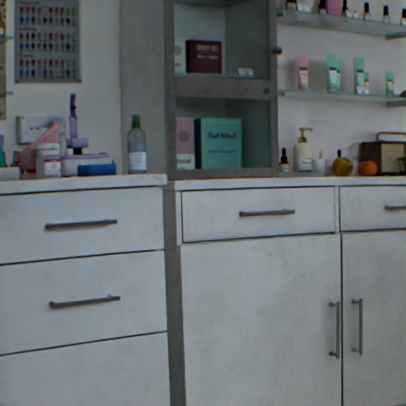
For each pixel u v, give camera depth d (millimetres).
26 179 2259
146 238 2358
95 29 2628
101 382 2349
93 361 2324
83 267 2262
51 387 2263
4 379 2181
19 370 2202
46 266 2200
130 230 2325
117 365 2369
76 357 2293
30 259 2170
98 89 2675
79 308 2275
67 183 2171
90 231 2256
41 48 2531
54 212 2187
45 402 2260
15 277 2154
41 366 2237
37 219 2163
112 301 2329
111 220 2243
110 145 2736
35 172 2271
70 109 2456
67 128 2639
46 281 2207
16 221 2130
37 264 2184
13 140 2541
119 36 2682
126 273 2340
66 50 2581
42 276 2198
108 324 2333
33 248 2170
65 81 2600
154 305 2407
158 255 2388
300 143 3039
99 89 2677
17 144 2552
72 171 2372
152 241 2370
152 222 2360
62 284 2235
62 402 2289
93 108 2678
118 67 2701
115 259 2313
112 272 2314
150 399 2448
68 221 2214
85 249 2256
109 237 2292
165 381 2467
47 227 2180
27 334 2199
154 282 2395
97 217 2261
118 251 2314
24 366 2209
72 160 2367
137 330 2388
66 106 2623
